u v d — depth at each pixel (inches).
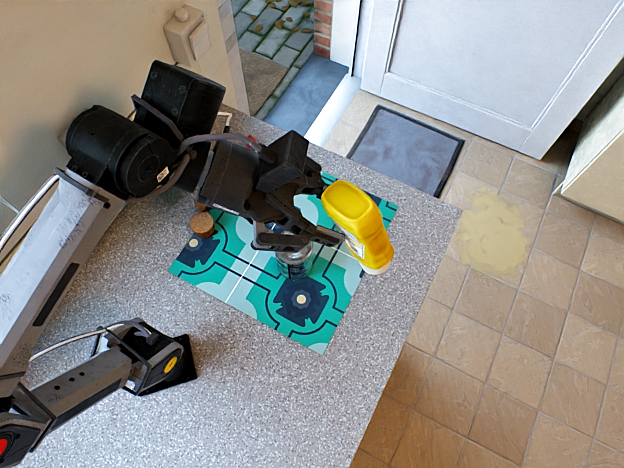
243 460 27.68
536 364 64.85
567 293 69.51
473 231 73.84
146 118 16.74
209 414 28.79
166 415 28.72
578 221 74.91
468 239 73.22
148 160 15.03
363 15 74.96
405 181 77.57
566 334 66.77
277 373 29.93
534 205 76.17
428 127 82.58
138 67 30.18
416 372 64.26
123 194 15.86
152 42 30.32
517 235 73.62
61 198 14.59
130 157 14.30
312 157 37.29
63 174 14.45
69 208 14.53
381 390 29.54
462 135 82.25
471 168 79.15
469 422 61.45
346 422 28.68
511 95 71.71
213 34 36.34
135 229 34.32
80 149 14.64
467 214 75.18
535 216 75.23
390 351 30.63
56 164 27.39
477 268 71.08
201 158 17.83
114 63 28.05
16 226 14.60
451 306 68.47
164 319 31.39
